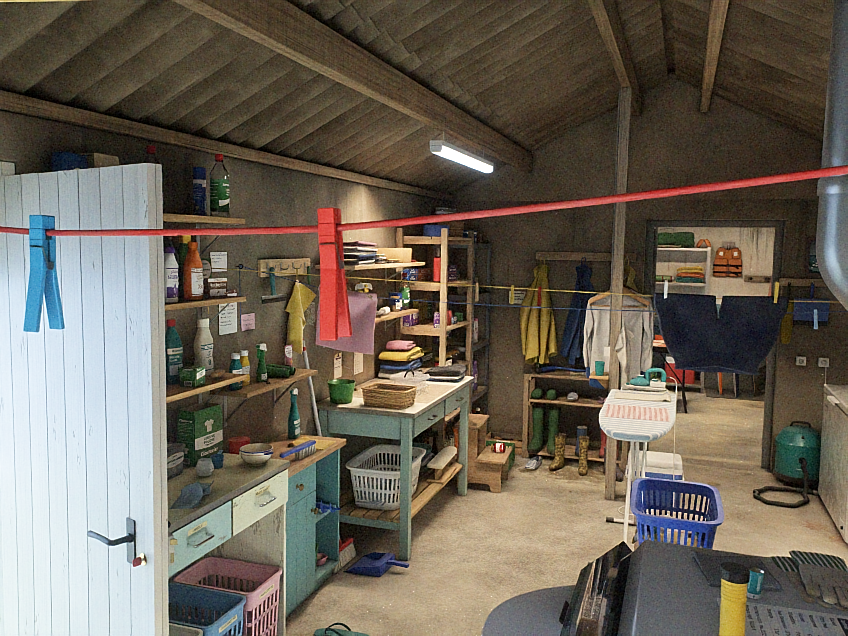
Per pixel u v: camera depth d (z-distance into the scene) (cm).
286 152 407.4
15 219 227.8
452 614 377.4
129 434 195.0
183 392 294.3
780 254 620.8
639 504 370.2
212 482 289.9
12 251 230.5
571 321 650.7
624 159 527.1
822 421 558.2
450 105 431.7
